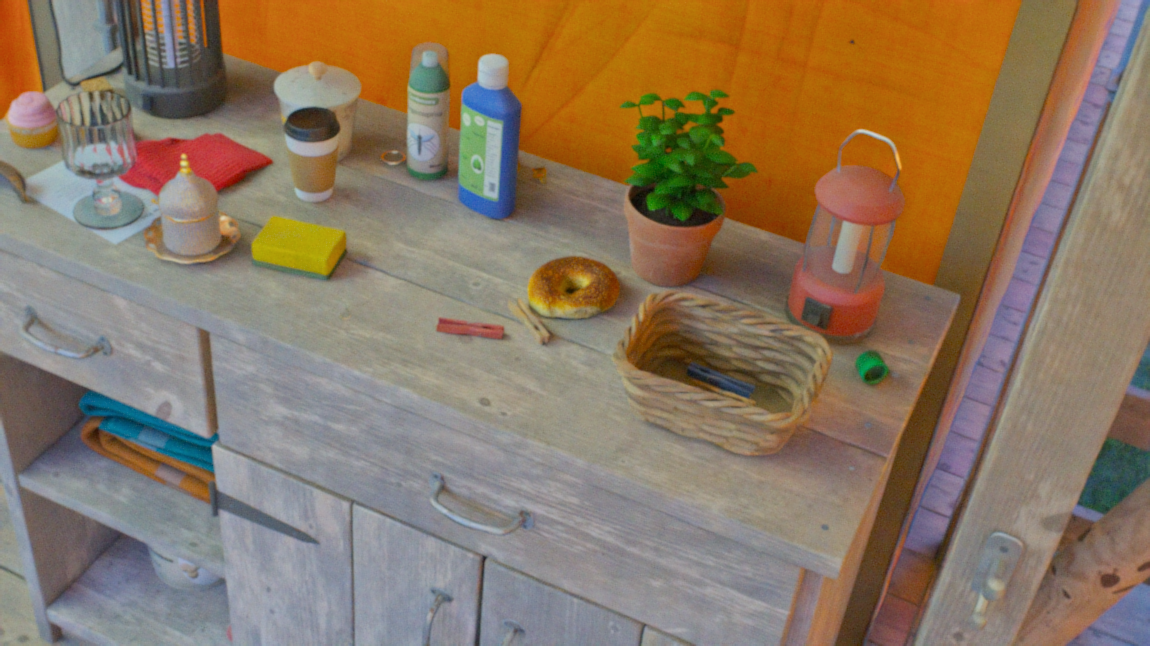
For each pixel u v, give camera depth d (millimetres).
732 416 1396
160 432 1974
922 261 1810
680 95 1829
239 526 1780
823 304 1562
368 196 1747
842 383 1546
